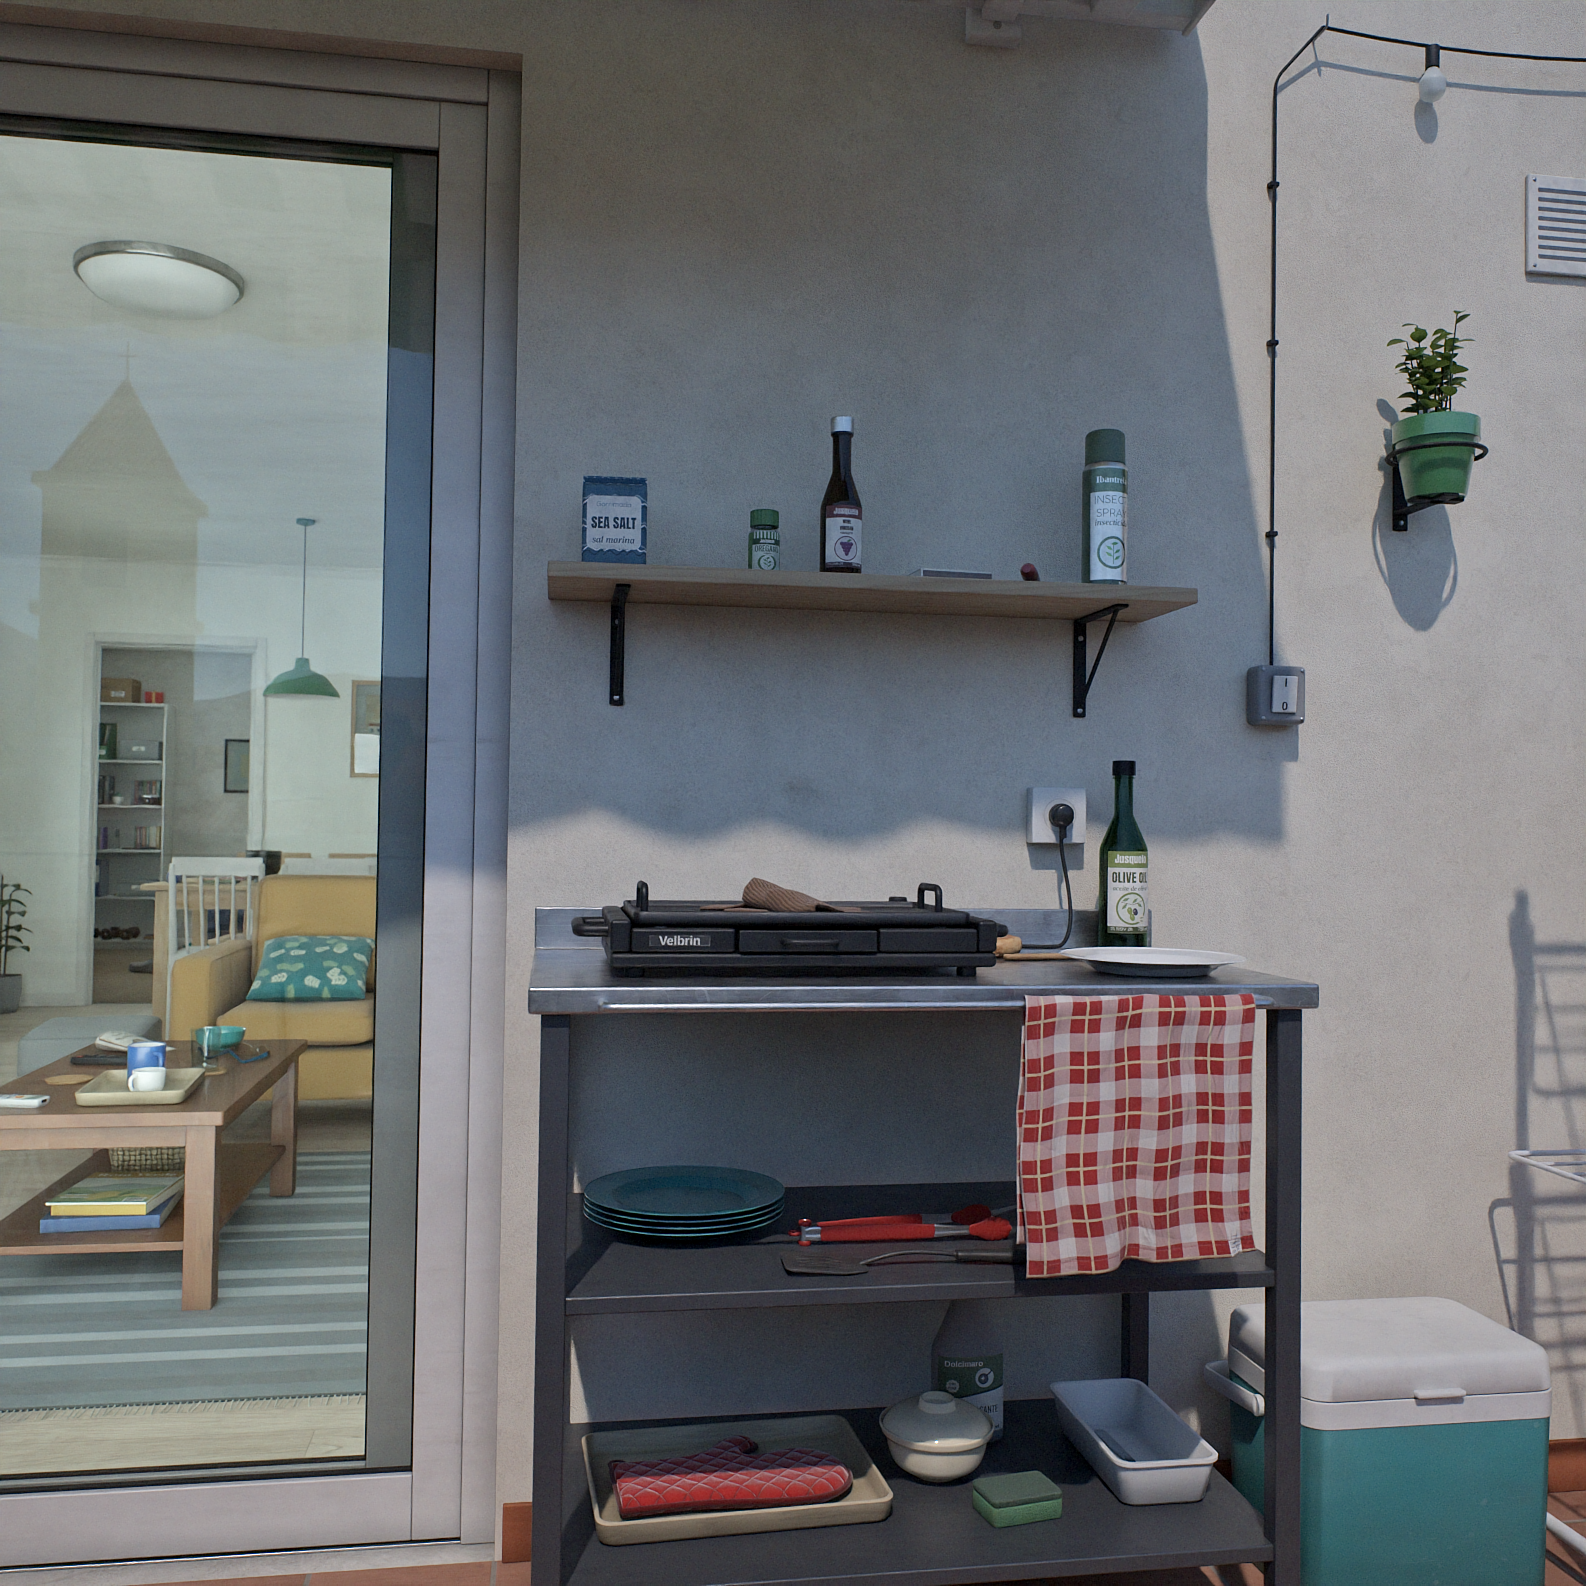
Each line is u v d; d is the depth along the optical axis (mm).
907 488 2166
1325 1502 1901
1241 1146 1628
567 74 2098
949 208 2187
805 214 2150
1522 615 2325
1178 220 2246
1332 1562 1900
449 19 2073
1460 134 2328
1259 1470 2029
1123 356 2226
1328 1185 2248
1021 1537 1709
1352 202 2295
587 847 2076
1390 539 2291
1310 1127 2245
